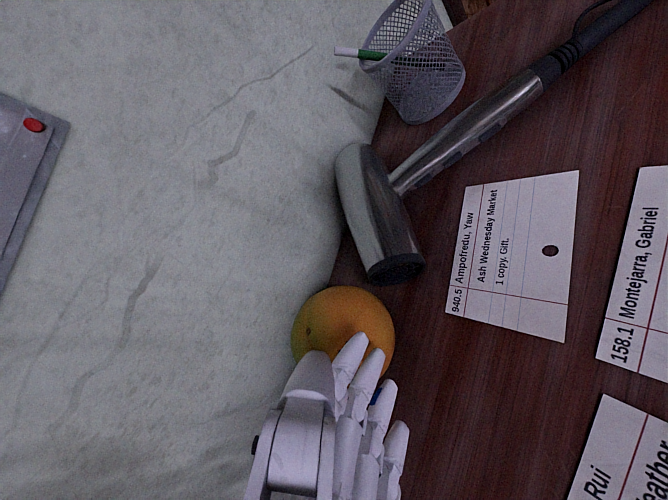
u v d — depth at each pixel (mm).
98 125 170
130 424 207
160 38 185
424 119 273
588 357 134
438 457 175
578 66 177
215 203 228
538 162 180
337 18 286
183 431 237
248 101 234
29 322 161
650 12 154
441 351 194
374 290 265
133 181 187
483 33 251
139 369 206
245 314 263
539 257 162
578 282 145
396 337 229
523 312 161
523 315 160
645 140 140
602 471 119
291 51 255
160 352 215
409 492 183
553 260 156
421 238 239
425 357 203
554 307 150
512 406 152
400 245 196
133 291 196
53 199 161
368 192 228
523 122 196
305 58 267
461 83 249
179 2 189
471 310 185
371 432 117
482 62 242
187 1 192
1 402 158
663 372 113
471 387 172
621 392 122
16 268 155
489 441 156
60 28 152
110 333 190
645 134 141
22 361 162
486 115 190
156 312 209
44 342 167
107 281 185
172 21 188
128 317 196
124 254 189
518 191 183
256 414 290
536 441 140
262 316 277
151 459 222
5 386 158
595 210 149
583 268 145
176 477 239
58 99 156
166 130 196
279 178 267
